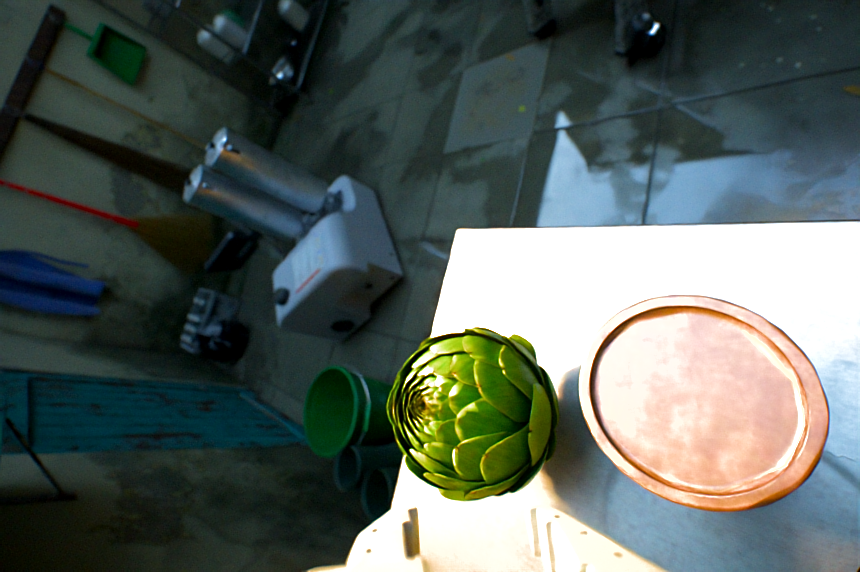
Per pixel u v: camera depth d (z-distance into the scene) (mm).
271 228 1658
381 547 83
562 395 306
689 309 177
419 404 230
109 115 2300
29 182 2079
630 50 1131
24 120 2051
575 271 328
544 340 329
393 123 1971
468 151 1548
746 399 155
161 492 909
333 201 1712
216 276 2782
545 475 298
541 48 1440
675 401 171
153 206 2484
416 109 1871
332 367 1321
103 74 2269
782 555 206
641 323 189
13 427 738
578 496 279
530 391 224
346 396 1466
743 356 160
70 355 1914
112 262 2352
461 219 1470
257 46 2886
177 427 1400
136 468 990
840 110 819
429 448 220
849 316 214
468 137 1569
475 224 1417
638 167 1076
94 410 1366
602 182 1134
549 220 1217
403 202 1734
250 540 814
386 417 1302
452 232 1482
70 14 2152
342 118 2374
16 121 2025
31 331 2119
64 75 2151
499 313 366
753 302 244
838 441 204
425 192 1653
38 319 2136
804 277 231
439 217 1552
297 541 852
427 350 278
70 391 1493
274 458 1275
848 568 186
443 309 413
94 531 724
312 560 800
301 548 831
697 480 159
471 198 1466
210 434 1402
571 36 1363
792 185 840
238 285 2713
